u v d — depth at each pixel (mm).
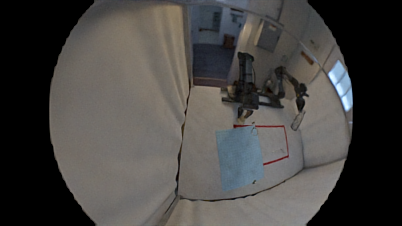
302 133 577
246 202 317
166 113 342
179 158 1196
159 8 117
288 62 991
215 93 825
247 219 151
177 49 371
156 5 96
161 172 272
